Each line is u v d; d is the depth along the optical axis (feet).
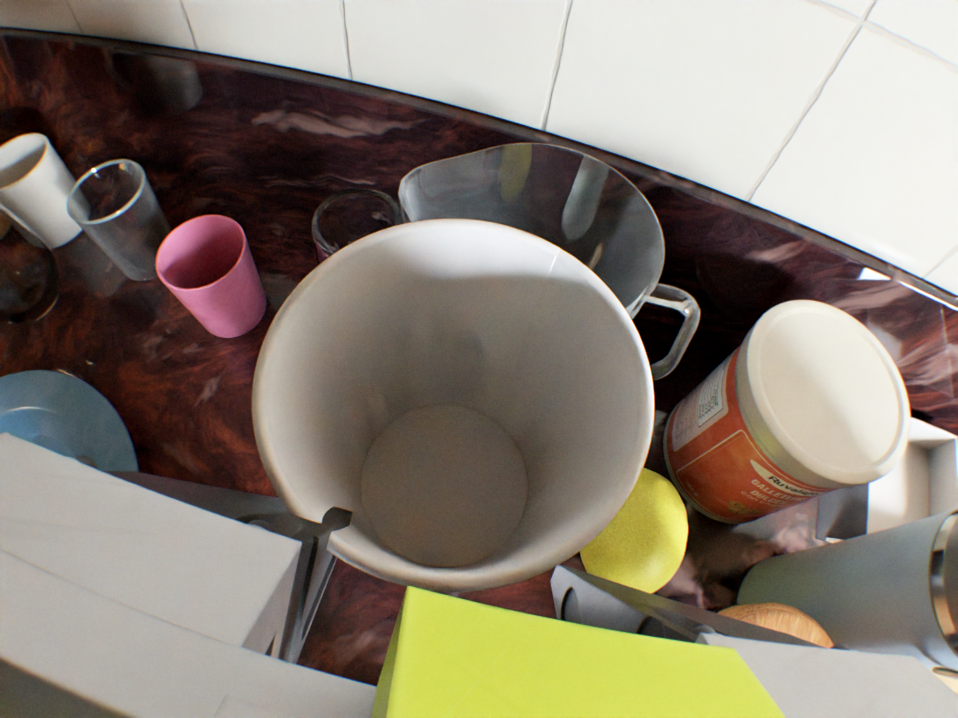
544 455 0.531
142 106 1.465
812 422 0.922
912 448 1.400
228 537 0.174
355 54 1.129
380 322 0.455
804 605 0.886
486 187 1.316
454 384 0.582
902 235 0.986
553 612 1.171
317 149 1.401
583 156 1.129
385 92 1.190
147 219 1.622
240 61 1.235
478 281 0.440
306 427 0.395
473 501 0.566
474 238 0.401
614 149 1.124
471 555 0.539
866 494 1.320
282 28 1.118
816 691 0.169
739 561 1.243
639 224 1.236
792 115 0.886
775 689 0.167
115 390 1.341
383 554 0.371
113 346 1.402
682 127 1.010
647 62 0.919
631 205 1.195
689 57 0.877
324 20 1.068
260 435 0.302
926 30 0.647
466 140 1.204
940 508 1.264
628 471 0.311
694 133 1.011
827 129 0.877
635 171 1.117
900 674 0.189
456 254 0.416
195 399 1.349
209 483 1.251
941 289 1.047
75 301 1.462
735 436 1.029
